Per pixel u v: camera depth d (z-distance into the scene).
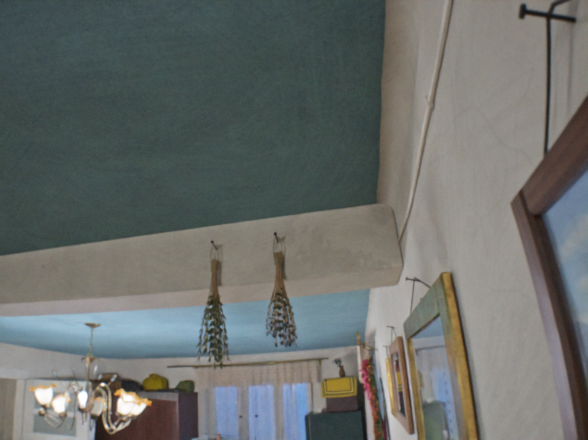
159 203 0.852
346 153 0.710
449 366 0.431
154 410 4.483
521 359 0.259
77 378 4.773
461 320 0.422
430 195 0.510
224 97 0.551
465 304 0.401
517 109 0.224
